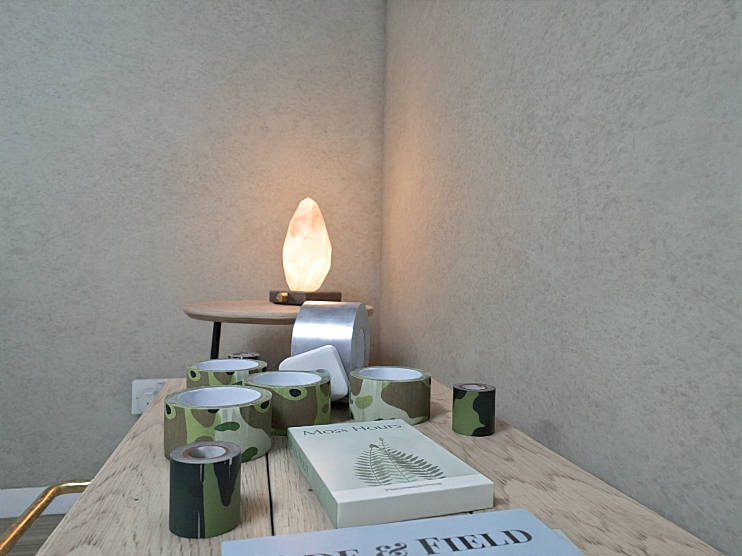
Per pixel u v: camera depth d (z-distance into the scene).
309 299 1.203
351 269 1.546
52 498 0.444
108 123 1.398
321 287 1.528
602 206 0.576
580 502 0.425
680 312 0.469
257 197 1.485
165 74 1.427
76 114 1.381
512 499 0.428
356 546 0.326
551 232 0.673
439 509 0.395
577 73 0.625
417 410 0.635
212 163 1.457
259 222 1.487
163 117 1.427
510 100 0.788
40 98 1.362
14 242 1.354
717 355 0.431
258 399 0.523
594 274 0.587
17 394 1.361
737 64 0.418
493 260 0.834
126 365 1.417
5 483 1.359
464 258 0.948
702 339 0.445
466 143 0.949
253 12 1.474
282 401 0.579
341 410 0.691
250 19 1.473
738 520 0.410
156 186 1.426
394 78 1.449
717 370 0.431
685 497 0.460
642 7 0.522
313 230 1.232
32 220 1.363
